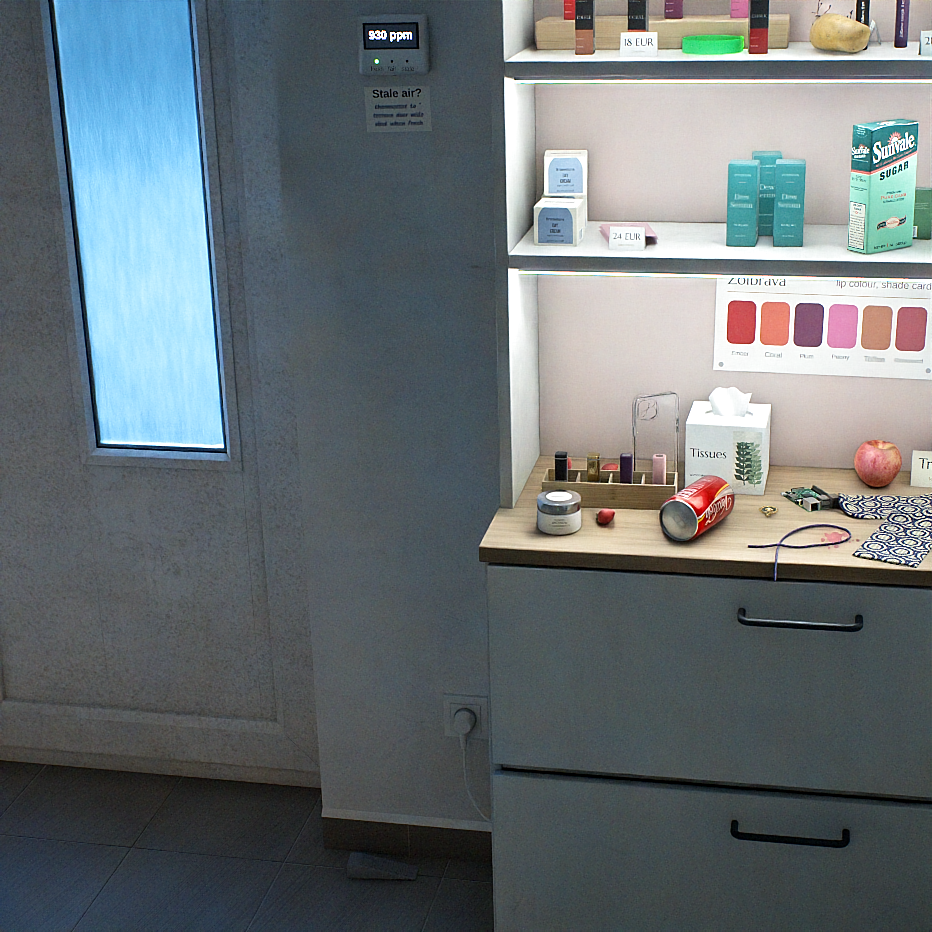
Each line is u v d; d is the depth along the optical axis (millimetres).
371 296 2671
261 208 2846
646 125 2469
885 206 2250
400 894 2904
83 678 3281
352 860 2956
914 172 2265
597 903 2493
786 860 2402
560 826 2460
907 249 2291
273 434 2988
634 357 2596
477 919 2828
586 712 2385
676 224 2497
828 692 2297
